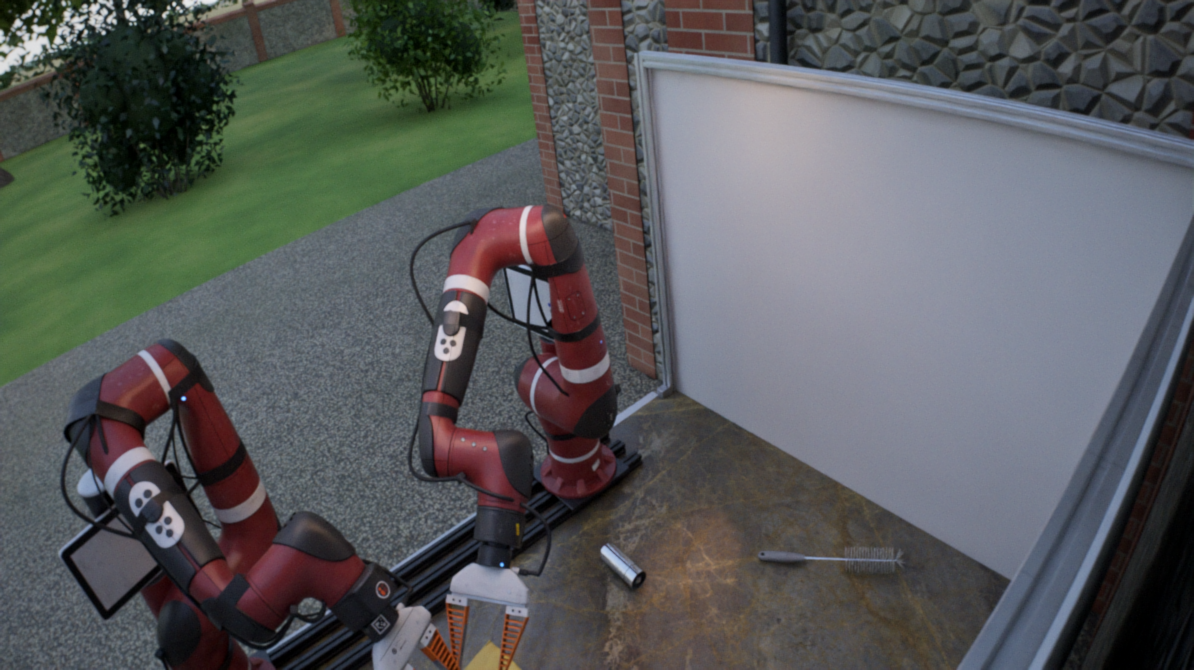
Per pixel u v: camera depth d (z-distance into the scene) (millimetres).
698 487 1788
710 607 1476
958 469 1404
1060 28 1632
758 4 2367
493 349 4290
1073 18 1594
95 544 1018
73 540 983
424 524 3109
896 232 1319
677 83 1634
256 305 5359
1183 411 1719
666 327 2018
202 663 1169
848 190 1373
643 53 1652
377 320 4827
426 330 4606
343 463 3548
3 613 2824
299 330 4878
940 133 1161
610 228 5523
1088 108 1659
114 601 1055
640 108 1729
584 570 1612
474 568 1108
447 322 1215
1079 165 981
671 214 1844
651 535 1675
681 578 1554
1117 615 1424
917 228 1277
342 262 5810
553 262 1274
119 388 966
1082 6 1563
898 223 1307
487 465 1127
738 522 1668
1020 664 296
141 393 988
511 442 1139
